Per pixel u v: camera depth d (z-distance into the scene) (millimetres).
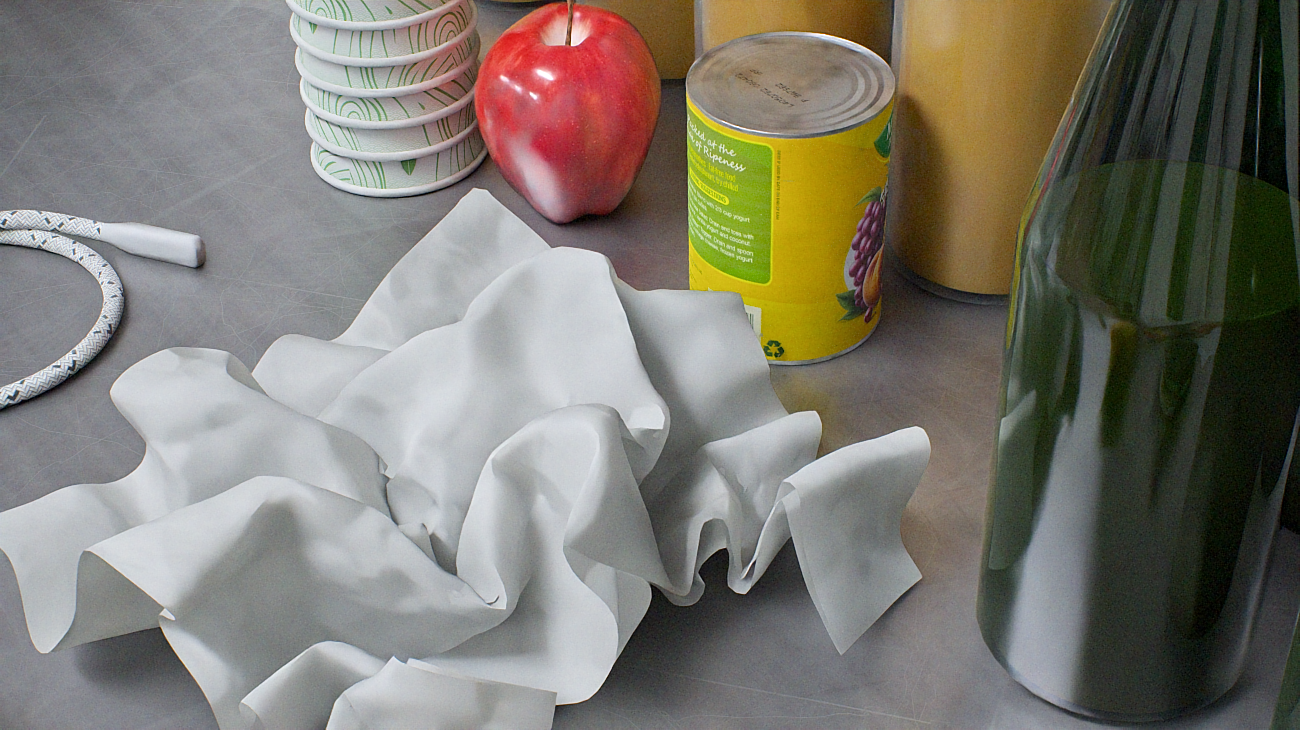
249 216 807
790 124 660
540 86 745
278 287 765
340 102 795
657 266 770
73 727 580
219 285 767
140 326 745
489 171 832
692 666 594
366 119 795
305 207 812
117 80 905
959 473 664
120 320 749
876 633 604
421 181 816
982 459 670
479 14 951
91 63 919
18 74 911
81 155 850
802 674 590
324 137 814
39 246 786
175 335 740
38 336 742
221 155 848
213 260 781
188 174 835
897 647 598
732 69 692
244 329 742
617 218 800
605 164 763
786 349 710
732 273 698
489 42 927
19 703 589
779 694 584
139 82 903
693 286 726
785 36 712
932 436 681
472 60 804
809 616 610
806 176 664
